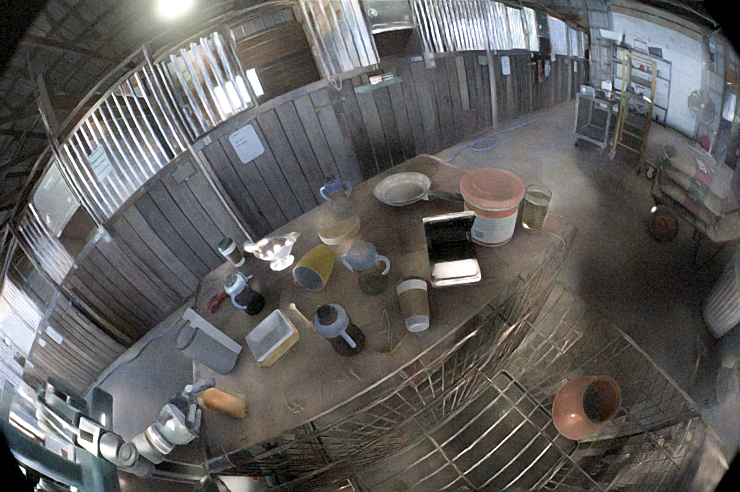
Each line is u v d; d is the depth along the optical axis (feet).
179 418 0.851
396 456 2.684
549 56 8.962
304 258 1.881
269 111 5.133
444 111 8.066
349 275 2.026
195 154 4.637
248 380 1.510
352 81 5.908
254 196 6.193
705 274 1.887
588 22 8.561
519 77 8.604
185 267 6.108
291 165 6.298
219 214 6.020
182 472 1.651
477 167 7.587
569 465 1.703
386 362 1.416
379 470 2.568
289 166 6.282
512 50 7.422
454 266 1.689
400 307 1.680
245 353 1.696
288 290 2.086
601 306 3.197
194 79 3.468
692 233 2.714
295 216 7.241
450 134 8.841
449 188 2.554
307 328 1.746
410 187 2.733
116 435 0.555
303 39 11.841
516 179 1.587
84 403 0.706
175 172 4.657
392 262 2.003
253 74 12.140
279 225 7.109
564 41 8.819
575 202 5.222
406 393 3.391
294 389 1.405
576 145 7.353
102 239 3.899
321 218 2.782
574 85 11.640
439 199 2.453
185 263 6.046
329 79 5.392
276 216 6.898
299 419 1.244
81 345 3.909
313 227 2.693
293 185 6.664
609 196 4.950
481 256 1.794
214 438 1.169
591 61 11.374
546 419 2.370
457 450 2.530
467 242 1.802
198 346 1.323
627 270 3.362
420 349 1.420
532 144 8.064
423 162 3.153
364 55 6.175
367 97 6.423
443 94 7.599
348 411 3.374
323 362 1.514
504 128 9.751
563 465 1.694
